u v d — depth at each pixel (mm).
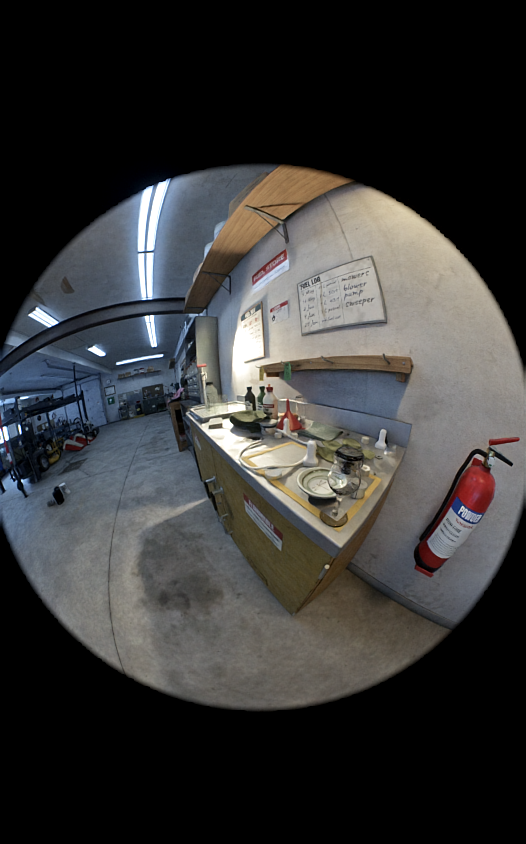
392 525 492
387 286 286
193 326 1655
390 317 341
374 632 262
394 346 375
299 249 467
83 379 4897
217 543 1025
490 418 127
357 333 476
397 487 474
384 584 483
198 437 1004
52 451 2005
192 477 1901
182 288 1851
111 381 6036
